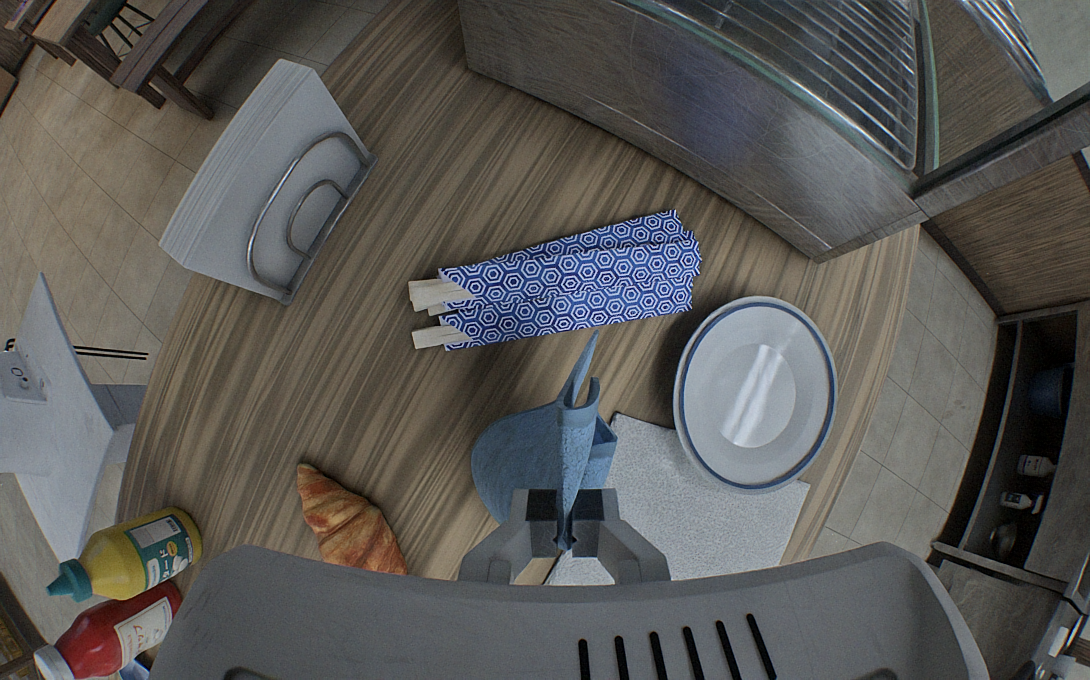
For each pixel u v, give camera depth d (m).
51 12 0.598
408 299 0.333
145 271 1.224
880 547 0.082
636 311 0.331
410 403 0.326
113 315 1.204
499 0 0.240
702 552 0.317
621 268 0.317
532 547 0.127
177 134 1.280
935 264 1.306
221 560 0.088
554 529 0.124
